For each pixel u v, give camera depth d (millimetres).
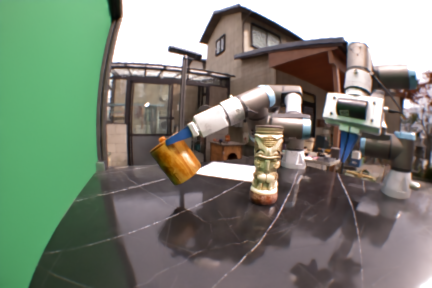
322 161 1660
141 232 231
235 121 381
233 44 6048
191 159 362
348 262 138
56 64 178
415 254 68
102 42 442
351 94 240
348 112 235
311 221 271
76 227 188
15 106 85
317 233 228
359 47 218
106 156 559
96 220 229
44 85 153
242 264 178
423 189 1339
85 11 220
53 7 98
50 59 152
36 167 139
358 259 135
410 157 248
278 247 209
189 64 14242
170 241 221
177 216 300
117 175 498
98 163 506
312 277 134
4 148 67
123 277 127
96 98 502
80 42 259
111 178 461
